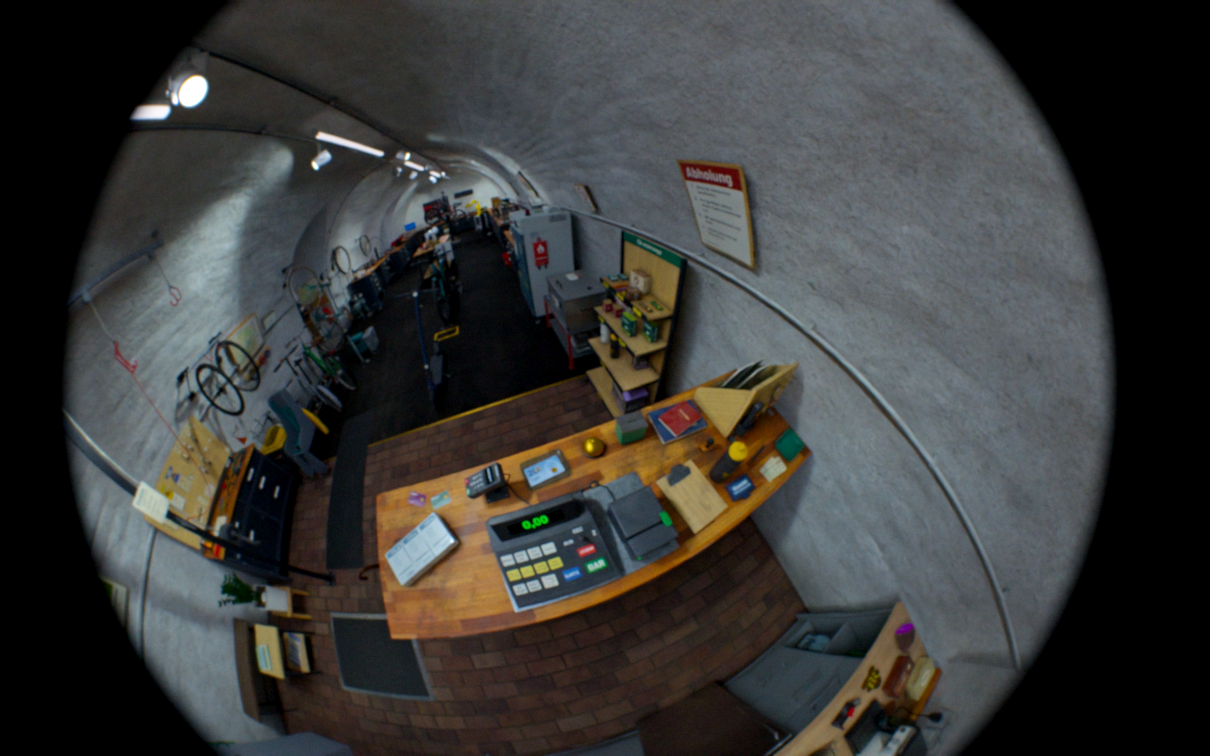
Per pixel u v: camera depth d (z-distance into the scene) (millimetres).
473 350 2931
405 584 504
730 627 916
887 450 466
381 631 766
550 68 498
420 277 5366
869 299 394
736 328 1212
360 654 552
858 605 464
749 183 544
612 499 798
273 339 1617
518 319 3360
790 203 462
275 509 923
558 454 931
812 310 669
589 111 752
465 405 2327
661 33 187
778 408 1108
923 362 269
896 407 408
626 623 1053
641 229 1552
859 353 520
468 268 5225
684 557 637
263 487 871
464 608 508
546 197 3049
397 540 636
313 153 737
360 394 2462
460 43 310
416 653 731
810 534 925
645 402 1996
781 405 1079
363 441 1963
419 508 743
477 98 896
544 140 1407
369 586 1001
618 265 2258
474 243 7188
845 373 622
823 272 524
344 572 1009
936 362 223
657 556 647
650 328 1558
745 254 804
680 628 984
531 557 601
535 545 626
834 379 694
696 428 958
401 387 2528
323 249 2549
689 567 1285
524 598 532
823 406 795
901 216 168
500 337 3085
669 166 806
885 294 327
